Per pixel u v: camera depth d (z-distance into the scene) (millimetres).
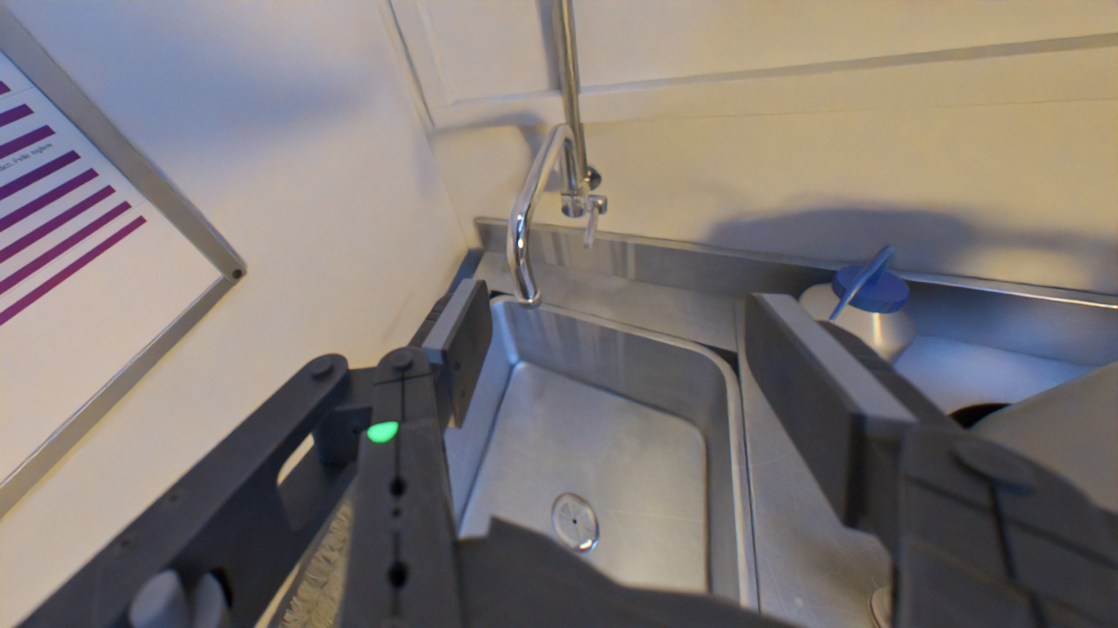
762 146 372
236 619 54
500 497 573
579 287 583
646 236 517
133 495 292
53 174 238
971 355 369
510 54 446
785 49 315
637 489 527
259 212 369
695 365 475
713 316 481
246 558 56
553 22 377
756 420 385
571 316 550
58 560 257
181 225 298
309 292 427
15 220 225
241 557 55
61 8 243
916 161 319
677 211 467
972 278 349
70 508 261
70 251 247
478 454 607
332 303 458
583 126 442
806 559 306
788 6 298
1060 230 301
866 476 51
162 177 296
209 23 320
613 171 477
